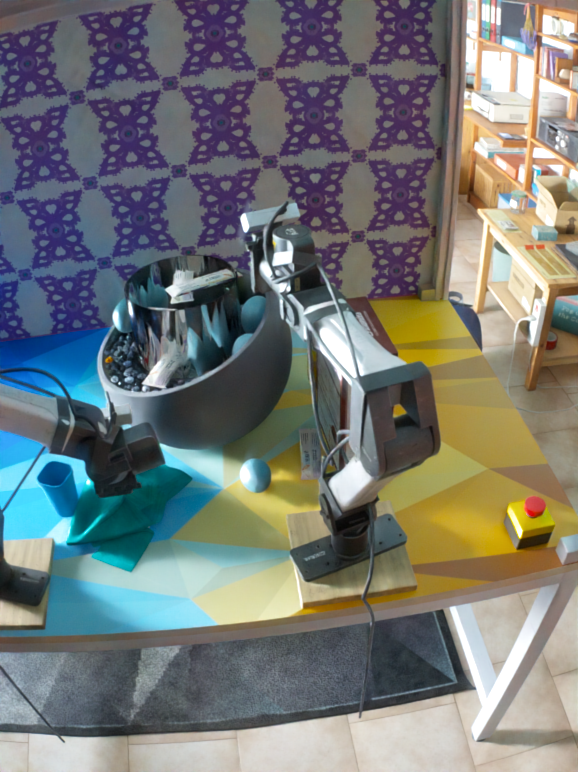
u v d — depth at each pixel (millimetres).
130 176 1475
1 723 1676
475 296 3393
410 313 1715
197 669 1873
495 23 3606
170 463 1301
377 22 1315
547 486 1204
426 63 1389
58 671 1851
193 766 1614
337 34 1326
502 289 3280
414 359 1551
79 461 1312
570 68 3035
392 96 1435
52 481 1185
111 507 1141
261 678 1846
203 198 1539
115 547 1127
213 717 1740
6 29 447
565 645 1855
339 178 1553
